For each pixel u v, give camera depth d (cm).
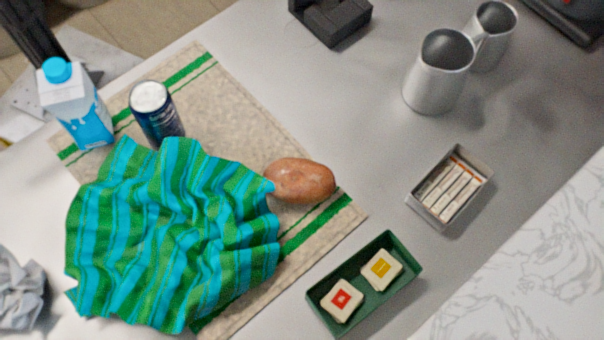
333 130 81.8
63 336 68.4
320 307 70.6
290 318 70.1
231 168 73.8
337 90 84.8
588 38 86.9
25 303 65.7
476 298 49.7
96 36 200.4
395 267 71.7
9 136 129.7
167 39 200.7
